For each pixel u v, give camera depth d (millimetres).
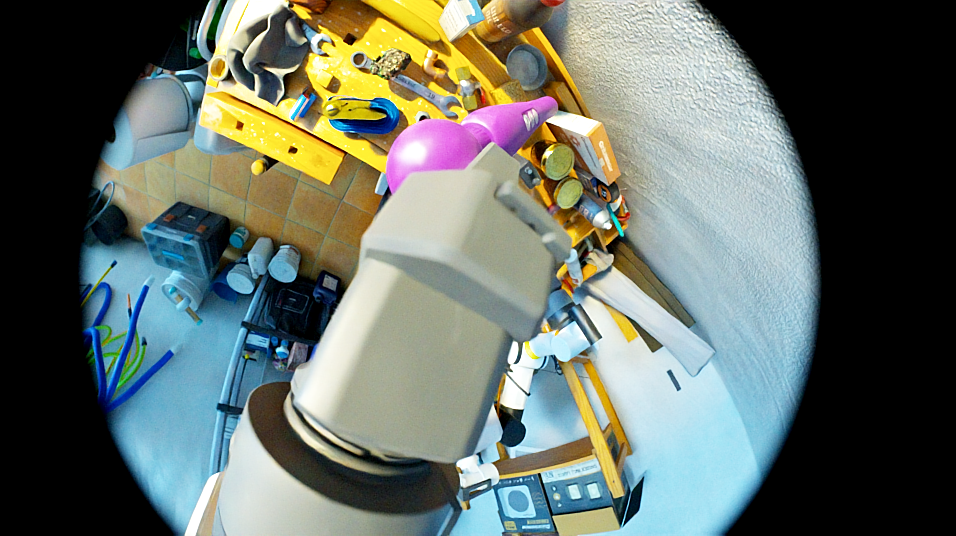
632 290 837
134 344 510
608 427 775
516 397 627
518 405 618
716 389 503
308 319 1490
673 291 710
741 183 140
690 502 345
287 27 151
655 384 770
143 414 387
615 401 904
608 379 984
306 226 1299
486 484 400
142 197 575
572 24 198
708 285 392
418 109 346
